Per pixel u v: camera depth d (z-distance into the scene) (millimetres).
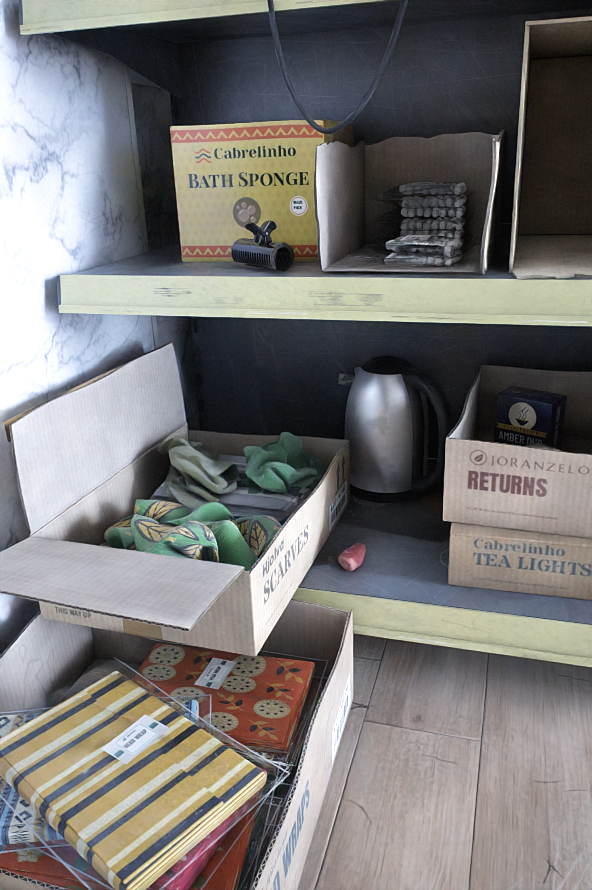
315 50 1100
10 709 832
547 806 762
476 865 703
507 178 1091
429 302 784
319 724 727
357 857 716
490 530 887
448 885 685
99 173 1015
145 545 827
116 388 982
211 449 1179
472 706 901
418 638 874
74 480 904
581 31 783
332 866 708
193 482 995
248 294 838
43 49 882
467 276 808
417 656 993
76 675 964
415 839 732
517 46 1027
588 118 1023
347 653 853
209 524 885
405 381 1079
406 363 1101
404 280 787
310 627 898
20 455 807
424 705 906
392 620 885
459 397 1233
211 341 1321
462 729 867
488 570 894
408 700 915
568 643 831
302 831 687
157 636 820
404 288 789
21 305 876
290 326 1270
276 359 1299
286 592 868
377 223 1046
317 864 710
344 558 943
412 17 1000
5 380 858
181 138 940
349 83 1103
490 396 1166
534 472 847
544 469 841
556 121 1035
